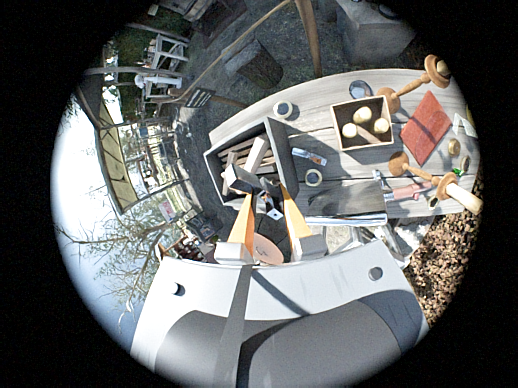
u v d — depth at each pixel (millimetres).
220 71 996
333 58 473
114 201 1000
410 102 68
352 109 146
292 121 222
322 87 156
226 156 331
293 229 65
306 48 513
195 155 2112
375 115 125
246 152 269
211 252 3710
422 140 77
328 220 151
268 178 261
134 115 1992
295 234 61
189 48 923
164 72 755
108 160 1047
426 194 99
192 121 1724
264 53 456
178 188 4095
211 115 1419
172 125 2302
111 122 1155
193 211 4024
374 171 159
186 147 2226
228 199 365
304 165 254
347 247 363
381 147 145
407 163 114
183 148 2342
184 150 2346
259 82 758
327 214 157
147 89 1099
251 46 382
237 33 597
